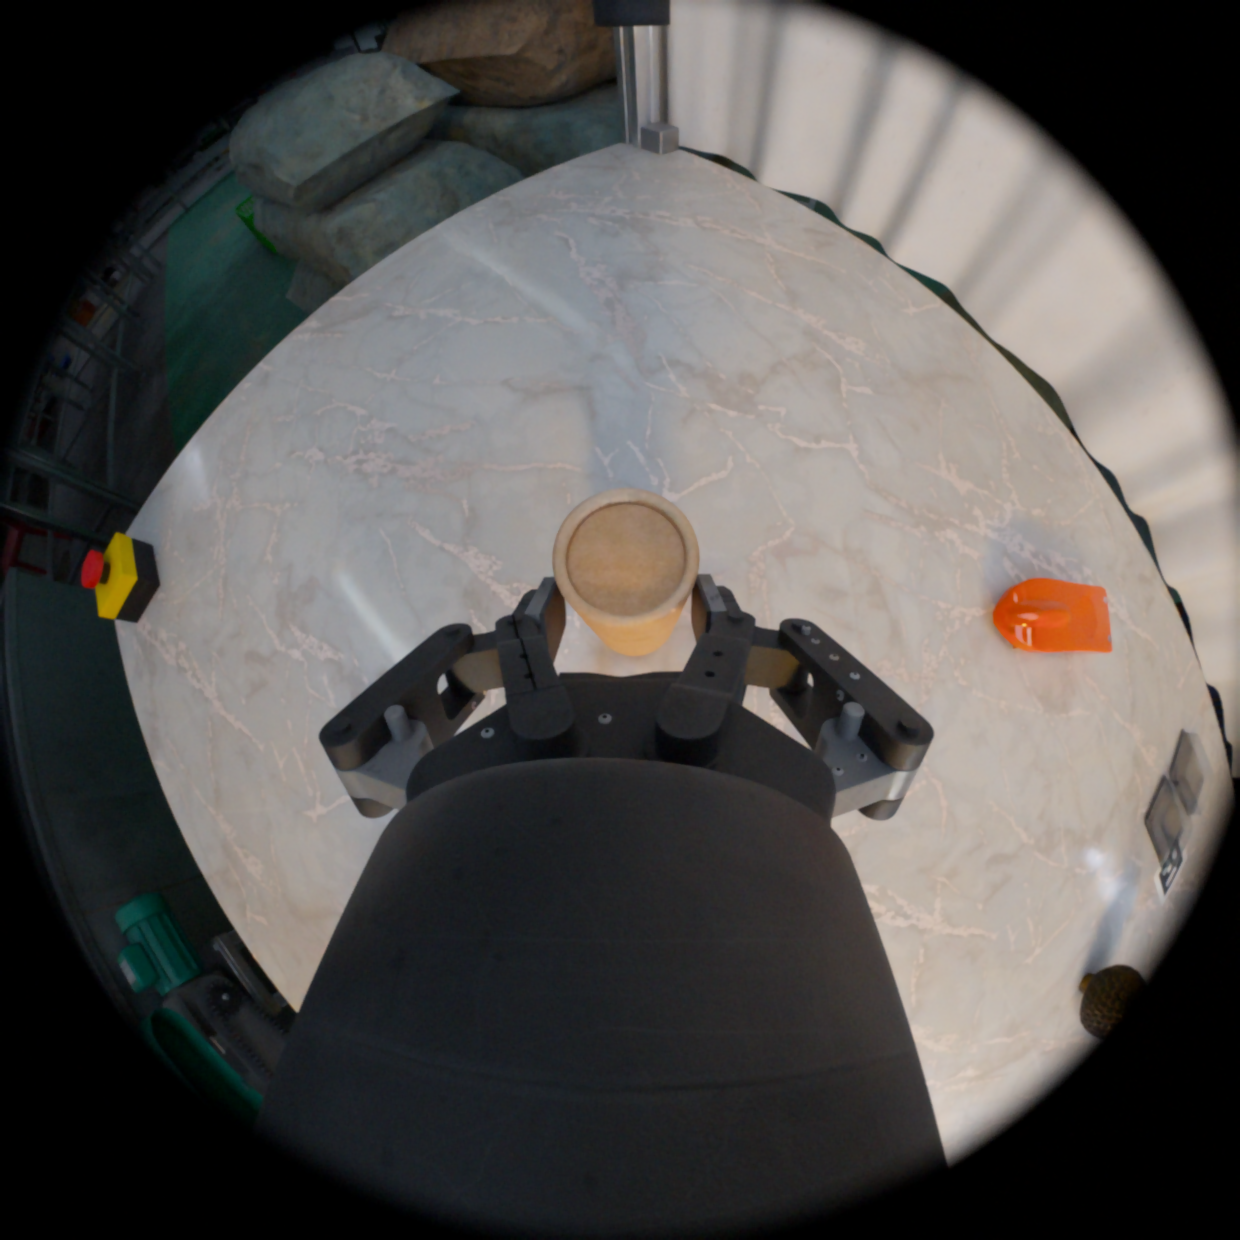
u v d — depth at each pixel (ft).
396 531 0.963
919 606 0.862
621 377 1.000
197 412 4.808
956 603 0.857
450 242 1.168
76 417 5.793
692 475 0.942
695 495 0.933
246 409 1.100
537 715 0.250
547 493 0.954
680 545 0.494
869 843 0.781
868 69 0.533
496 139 1.795
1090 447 0.886
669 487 0.940
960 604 0.856
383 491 0.985
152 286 6.626
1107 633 0.725
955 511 0.895
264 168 1.184
